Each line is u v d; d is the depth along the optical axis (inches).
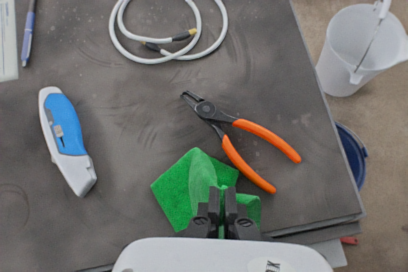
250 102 19.33
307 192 17.71
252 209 11.41
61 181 18.31
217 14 21.16
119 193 18.01
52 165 18.59
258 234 7.73
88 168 17.86
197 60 20.24
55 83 20.08
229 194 9.33
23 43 20.61
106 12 21.47
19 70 20.42
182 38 20.18
